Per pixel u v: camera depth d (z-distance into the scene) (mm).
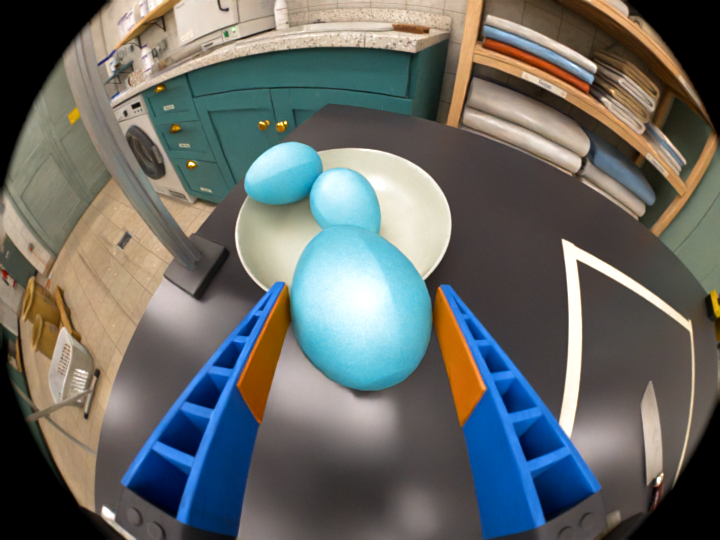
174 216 1314
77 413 546
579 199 303
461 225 259
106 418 127
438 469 143
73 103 670
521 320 204
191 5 401
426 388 177
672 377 136
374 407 170
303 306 89
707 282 270
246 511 115
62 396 420
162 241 177
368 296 82
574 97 383
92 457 430
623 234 273
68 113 671
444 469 142
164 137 881
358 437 157
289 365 184
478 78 639
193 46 521
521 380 55
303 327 88
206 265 216
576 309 207
